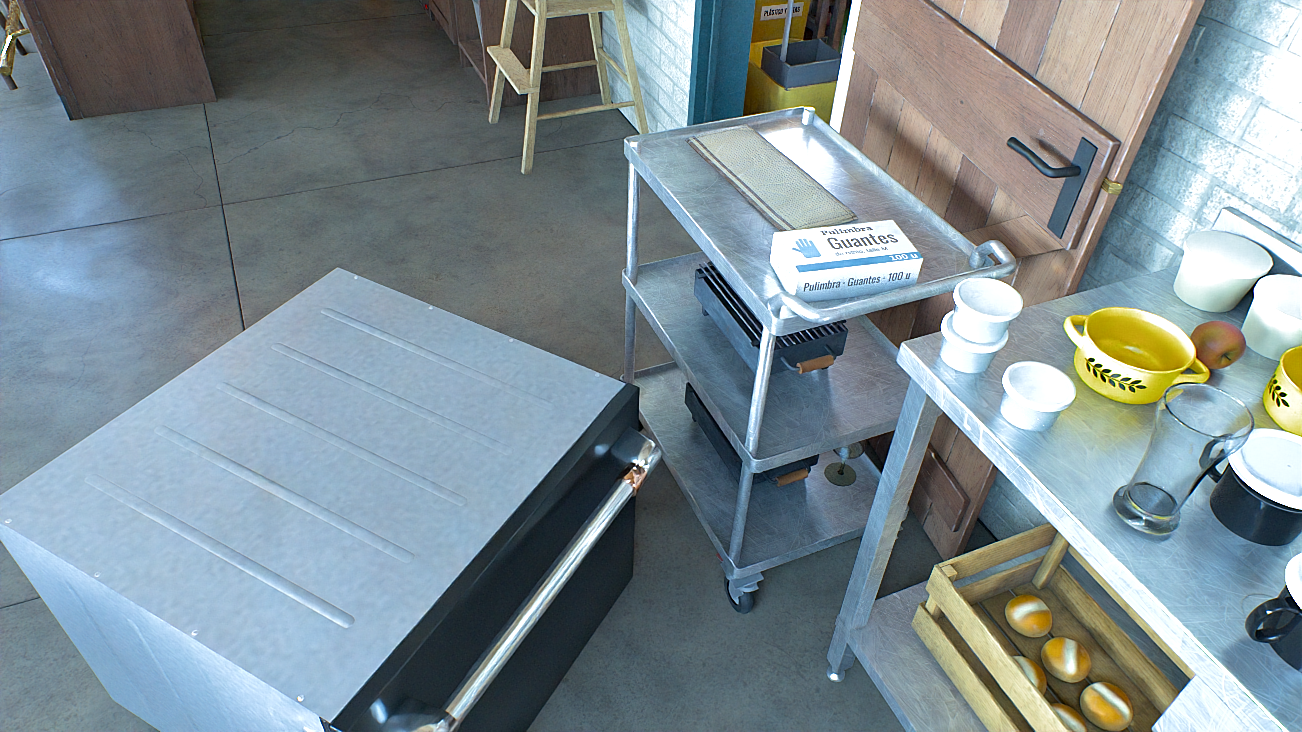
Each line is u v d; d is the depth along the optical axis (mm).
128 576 1342
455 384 1674
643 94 3563
